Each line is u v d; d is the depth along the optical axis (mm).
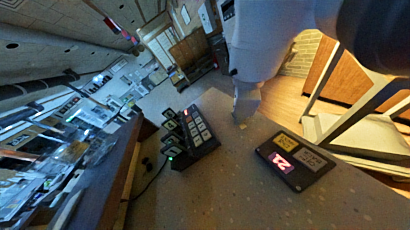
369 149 478
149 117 3261
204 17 1980
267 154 192
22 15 1139
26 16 1176
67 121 5505
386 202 107
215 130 333
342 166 145
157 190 287
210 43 2705
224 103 405
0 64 1421
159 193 277
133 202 300
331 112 857
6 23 1031
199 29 2471
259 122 271
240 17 102
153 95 5323
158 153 404
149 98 5341
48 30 1532
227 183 212
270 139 207
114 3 1998
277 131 231
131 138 311
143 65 6070
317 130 696
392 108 526
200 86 2817
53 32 1623
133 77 6213
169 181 288
